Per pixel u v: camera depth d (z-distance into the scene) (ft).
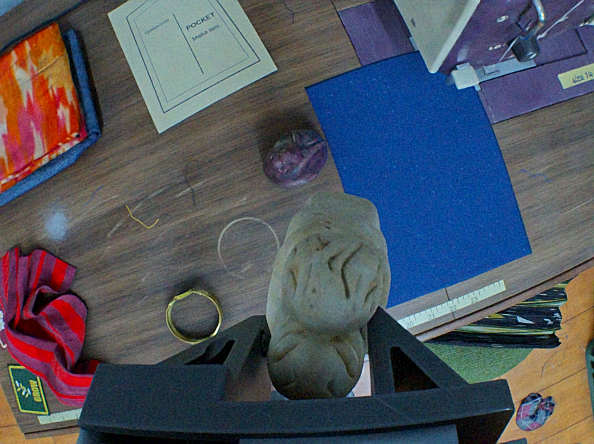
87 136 1.469
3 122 1.483
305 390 0.340
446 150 1.445
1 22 1.672
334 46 1.490
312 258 0.335
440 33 0.929
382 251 0.431
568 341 3.693
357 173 1.483
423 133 1.454
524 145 1.411
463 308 1.446
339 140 1.489
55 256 1.628
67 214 1.619
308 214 0.477
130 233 1.585
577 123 1.380
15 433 4.458
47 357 1.590
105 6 1.599
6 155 1.477
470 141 1.434
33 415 1.661
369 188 1.478
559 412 3.697
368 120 1.476
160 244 1.571
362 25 1.477
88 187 1.606
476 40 0.864
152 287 1.577
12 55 1.458
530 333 2.189
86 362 1.605
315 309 0.322
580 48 1.381
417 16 1.022
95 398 0.273
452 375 0.336
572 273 1.392
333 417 0.242
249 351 0.351
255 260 1.530
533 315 2.202
